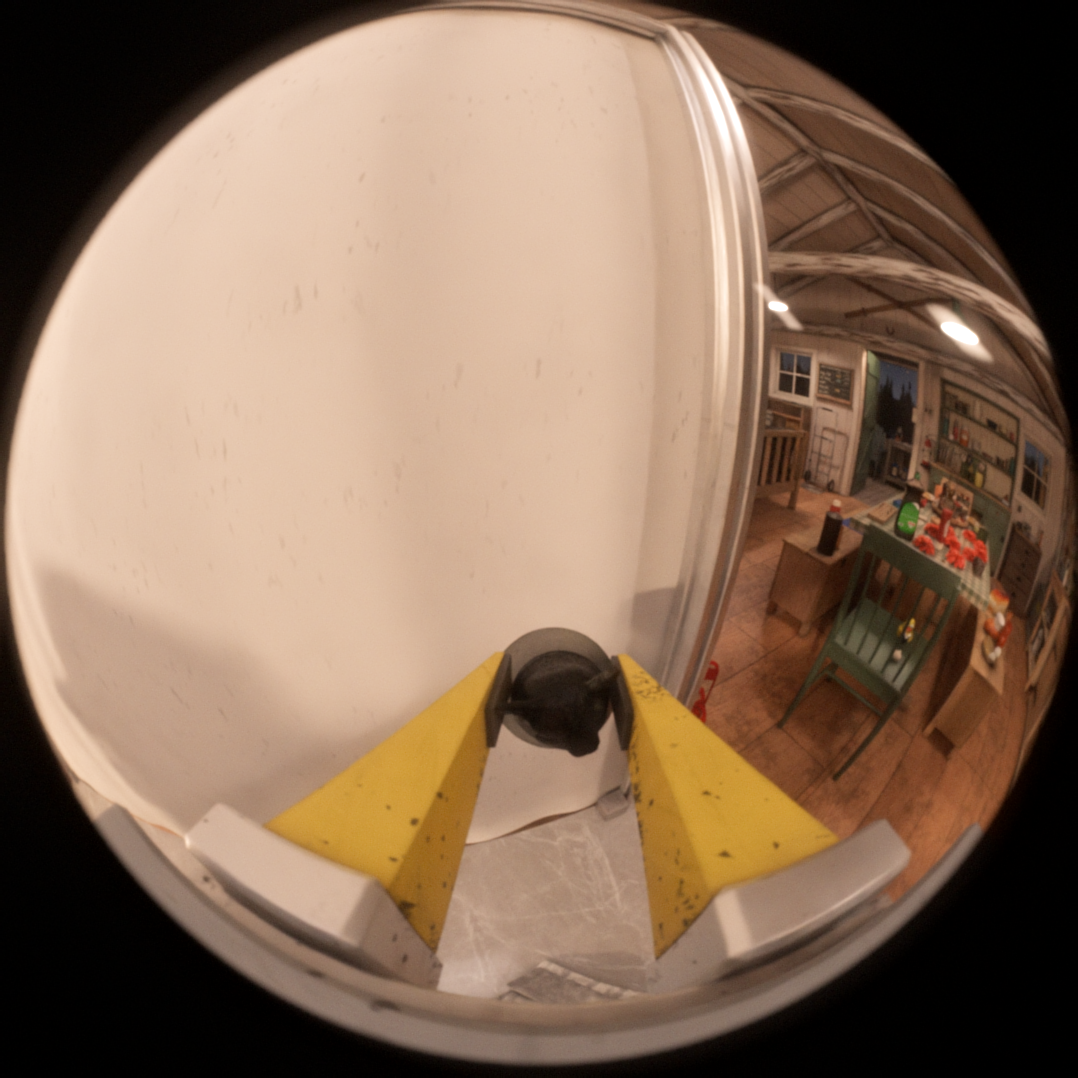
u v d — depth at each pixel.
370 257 0.117
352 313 0.125
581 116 0.109
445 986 0.125
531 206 0.134
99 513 0.089
